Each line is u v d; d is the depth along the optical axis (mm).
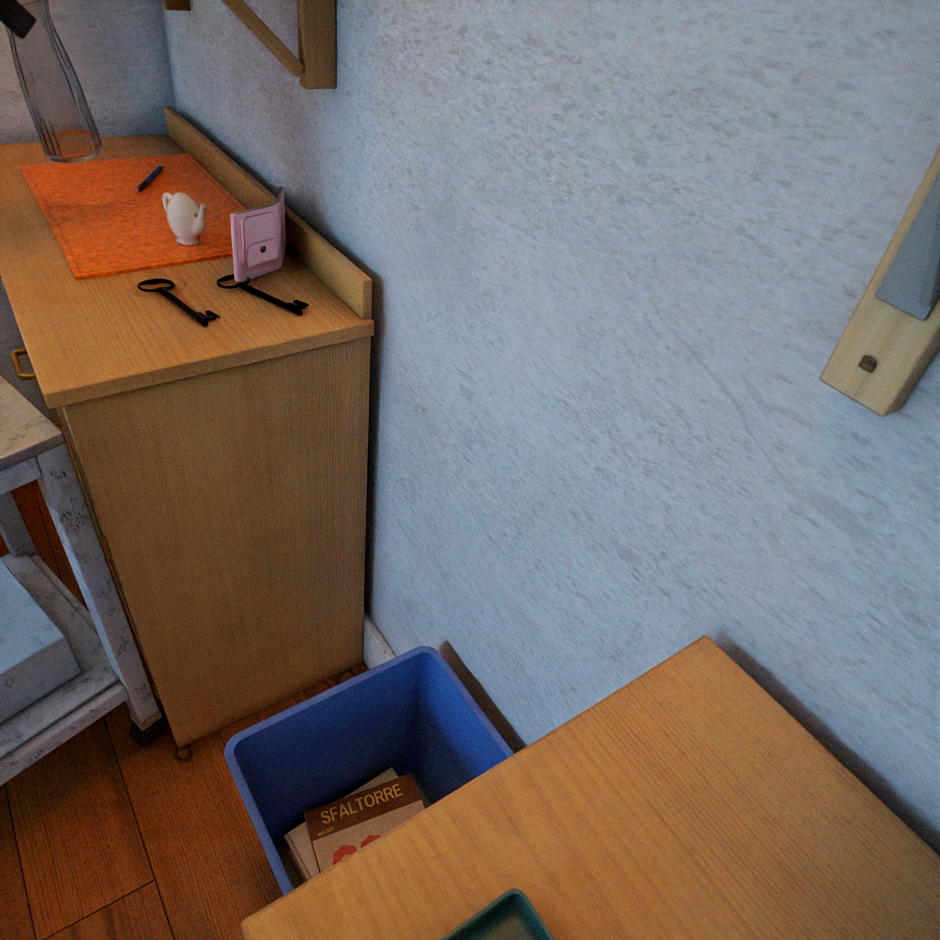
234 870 1105
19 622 1047
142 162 1264
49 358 762
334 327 879
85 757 1217
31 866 1076
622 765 467
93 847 1107
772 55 399
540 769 459
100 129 1372
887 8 343
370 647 1361
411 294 841
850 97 371
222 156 1180
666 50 456
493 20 582
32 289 874
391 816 1121
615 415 606
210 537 981
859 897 416
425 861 408
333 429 990
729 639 571
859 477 434
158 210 1099
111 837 1122
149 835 1131
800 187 410
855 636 470
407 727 1157
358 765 1136
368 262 911
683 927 394
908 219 347
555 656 815
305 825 1101
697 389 522
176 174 1233
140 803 1168
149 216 1077
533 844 422
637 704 505
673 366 534
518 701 932
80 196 1112
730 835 438
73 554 897
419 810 1133
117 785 1186
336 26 798
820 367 434
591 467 655
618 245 544
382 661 1324
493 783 449
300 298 929
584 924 390
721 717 504
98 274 917
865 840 444
